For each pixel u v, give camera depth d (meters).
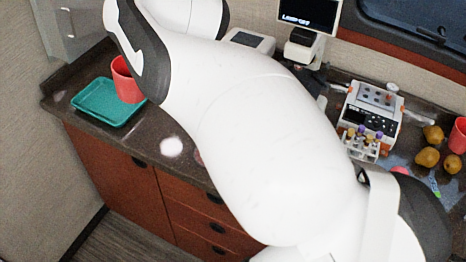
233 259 1.275
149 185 1.149
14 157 1.047
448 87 0.961
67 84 1.150
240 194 0.214
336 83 1.169
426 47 0.910
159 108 1.062
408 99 1.058
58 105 1.070
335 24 0.691
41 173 1.208
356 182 0.227
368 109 0.954
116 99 1.088
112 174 1.268
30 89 1.031
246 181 0.210
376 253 0.207
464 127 0.944
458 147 0.914
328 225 0.213
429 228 0.210
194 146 0.954
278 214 0.199
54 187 1.306
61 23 0.938
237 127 0.227
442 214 0.217
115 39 0.381
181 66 0.282
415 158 0.901
